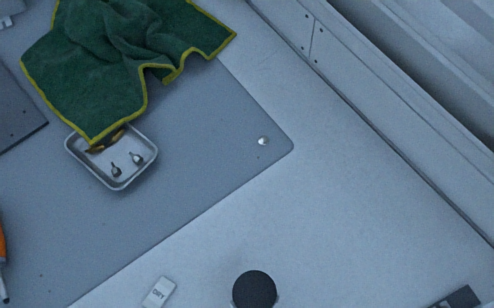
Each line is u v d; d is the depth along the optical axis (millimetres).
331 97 684
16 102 674
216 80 696
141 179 629
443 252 586
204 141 653
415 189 622
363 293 566
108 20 644
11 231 600
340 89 678
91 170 616
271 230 600
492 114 566
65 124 666
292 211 610
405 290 567
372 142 652
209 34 727
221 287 570
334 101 681
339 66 645
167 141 653
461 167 551
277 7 694
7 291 552
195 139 654
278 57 716
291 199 617
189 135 657
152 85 693
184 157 643
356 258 583
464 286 562
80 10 667
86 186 626
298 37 693
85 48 692
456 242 591
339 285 570
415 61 625
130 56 678
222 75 700
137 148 645
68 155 646
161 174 632
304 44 690
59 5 747
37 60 690
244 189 624
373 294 565
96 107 655
